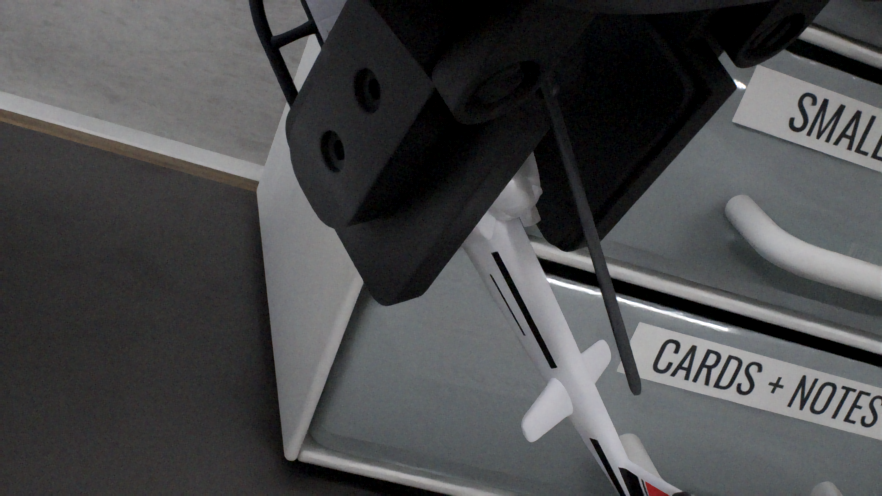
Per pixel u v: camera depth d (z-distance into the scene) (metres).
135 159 0.576
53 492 0.343
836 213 0.510
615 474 0.200
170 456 0.378
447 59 0.141
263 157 0.624
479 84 0.142
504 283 0.194
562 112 0.189
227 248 0.525
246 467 0.388
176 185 0.565
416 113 0.152
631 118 0.179
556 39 0.140
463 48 0.139
